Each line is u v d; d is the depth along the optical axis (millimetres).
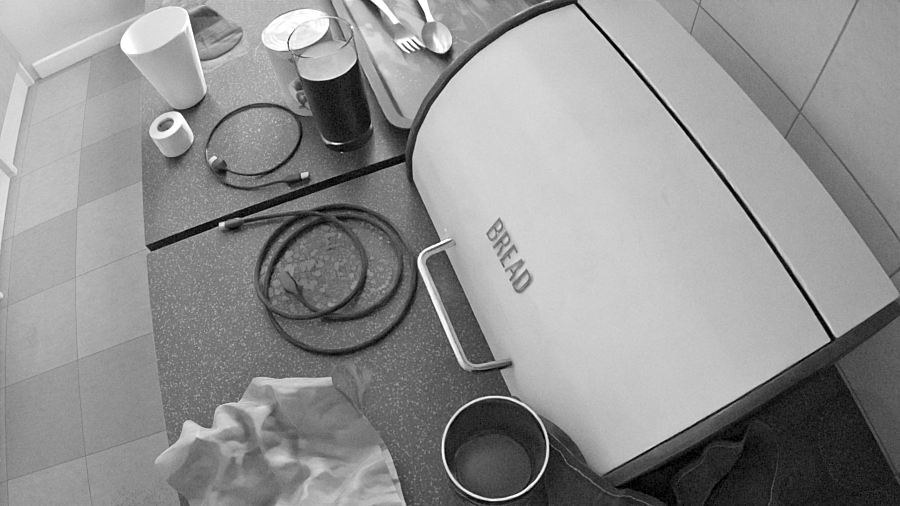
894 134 330
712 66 413
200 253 557
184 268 549
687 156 373
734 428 446
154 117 665
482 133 451
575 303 376
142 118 666
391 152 611
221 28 744
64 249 1673
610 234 370
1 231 1724
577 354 372
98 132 1939
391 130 627
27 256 1668
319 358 497
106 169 1837
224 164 601
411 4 739
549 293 393
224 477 420
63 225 1724
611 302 359
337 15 743
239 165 613
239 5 776
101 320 1535
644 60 416
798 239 332
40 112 2043
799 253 326
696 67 412
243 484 422
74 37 2105
